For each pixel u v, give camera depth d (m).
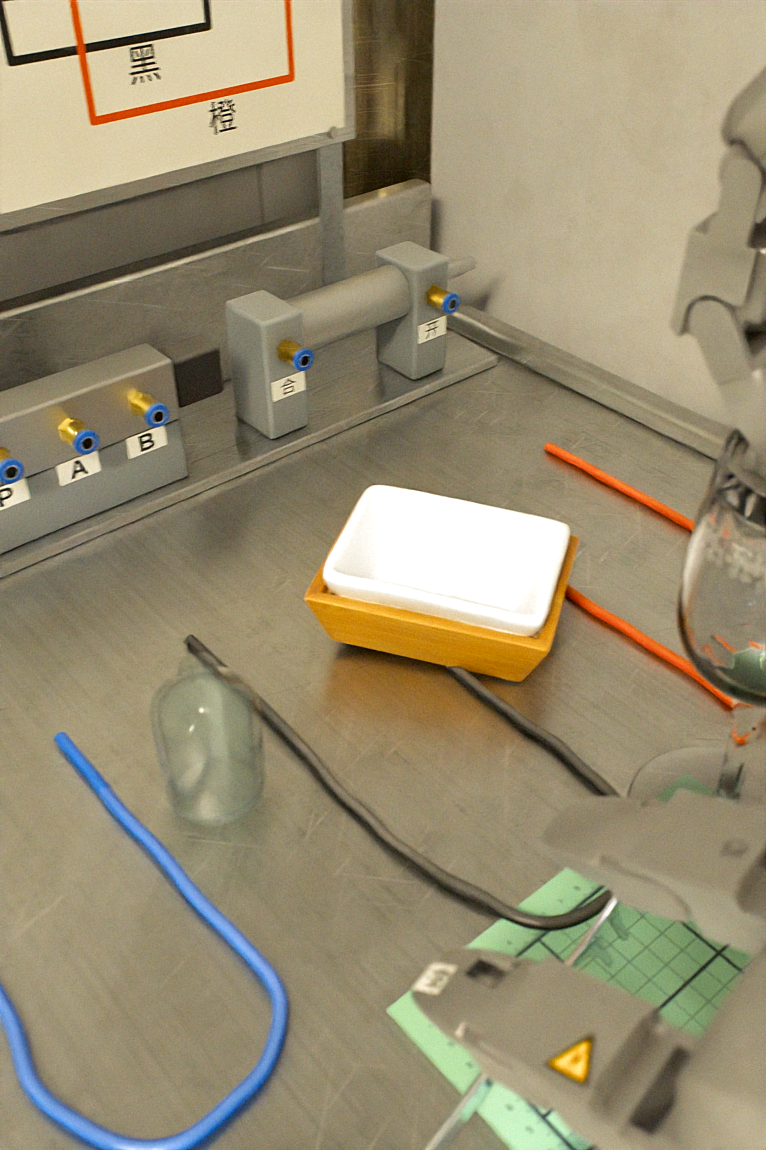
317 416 0.755
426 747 0.527
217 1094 0.398
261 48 0.693
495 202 0.840
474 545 0.599
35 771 0.518
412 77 0.849
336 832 0.488
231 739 0.532
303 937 0.447
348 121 0.762
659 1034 0.236
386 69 0.850
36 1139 0.386
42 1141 0.386
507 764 0.519
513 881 0.467
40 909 0.459
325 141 0.758
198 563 0.641
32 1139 0.386
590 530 0.663
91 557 0.646
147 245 0.805
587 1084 0.229
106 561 0.643
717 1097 0.206
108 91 0.643
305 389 0.727
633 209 0.744
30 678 0.567
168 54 0.656
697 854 0.266
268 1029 0.417
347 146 0.877
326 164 0.771
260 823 0.492
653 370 0.787
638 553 0.645
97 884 0.468
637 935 0.444
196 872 0.472
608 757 0.522
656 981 0.429
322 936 0.447
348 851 0.480
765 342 0.353
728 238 0.325
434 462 0.724
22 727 0.540
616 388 0.764
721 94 0.661
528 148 0.793
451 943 0.445
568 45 0.731
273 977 0.427
